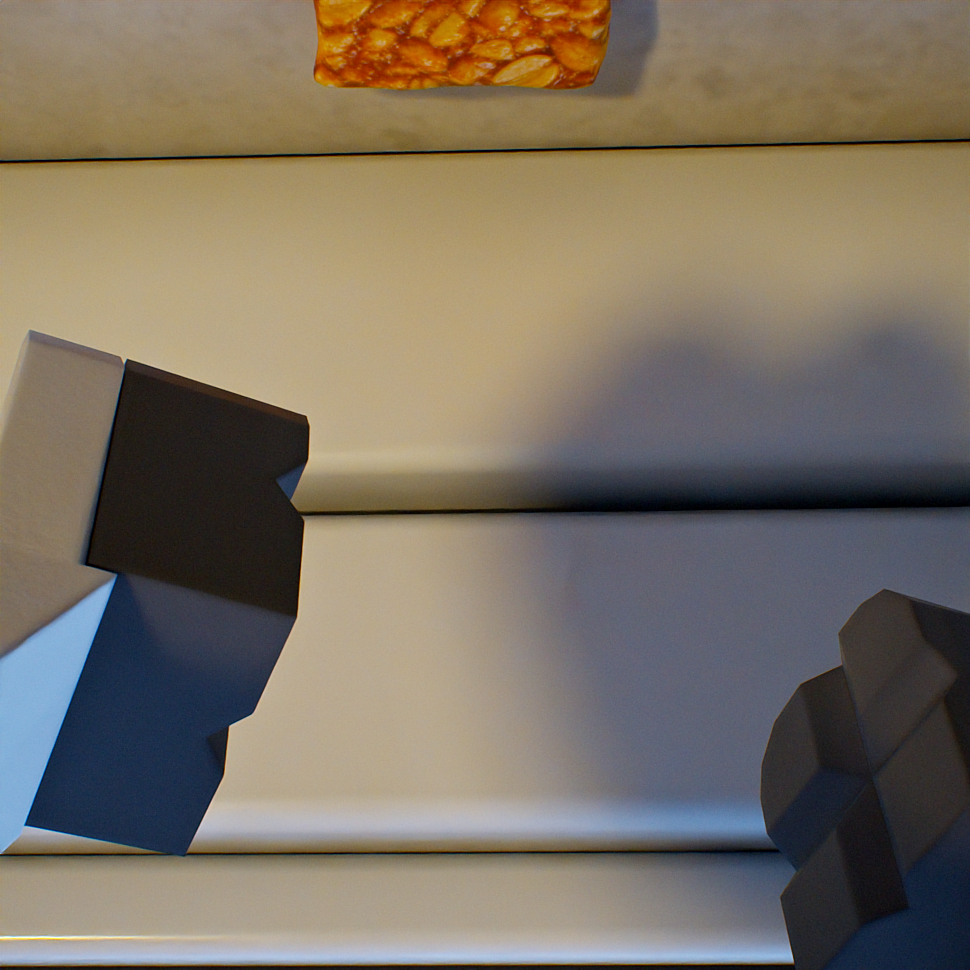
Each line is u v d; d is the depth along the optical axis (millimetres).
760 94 286
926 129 294
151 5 268
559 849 263
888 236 285
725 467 271
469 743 257
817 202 289
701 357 276
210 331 283
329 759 257
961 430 268
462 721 259
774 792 104
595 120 292
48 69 282
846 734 100
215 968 263
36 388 80
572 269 285
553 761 255
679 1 267
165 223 293
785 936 254
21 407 79
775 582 267
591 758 255
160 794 83
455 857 263
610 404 273
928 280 281
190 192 296
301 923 258
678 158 294
